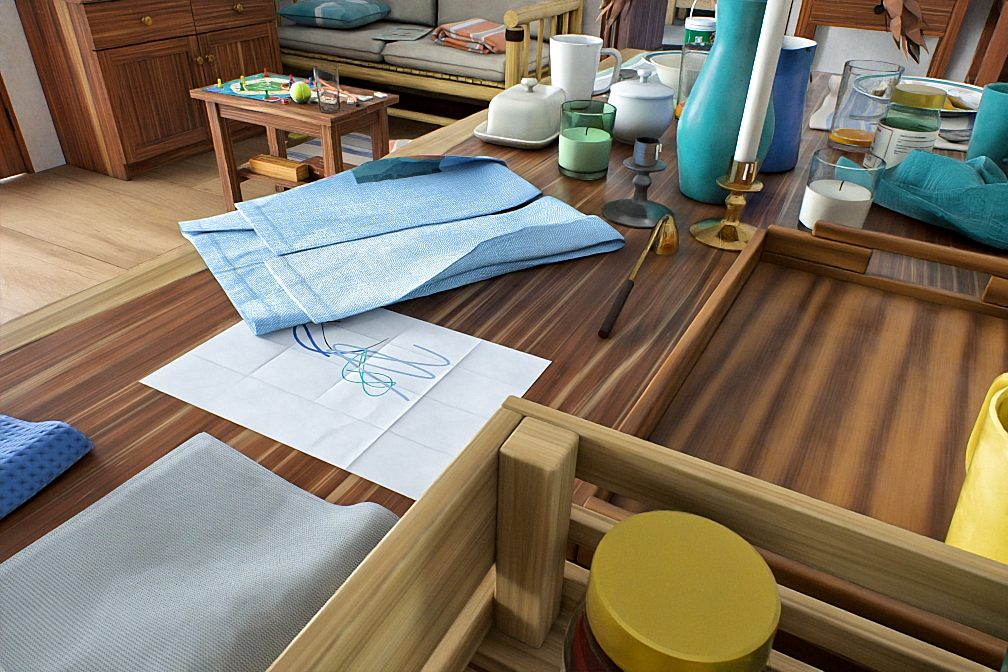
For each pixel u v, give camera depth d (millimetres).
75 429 418
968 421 469
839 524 238
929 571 230
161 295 591
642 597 212
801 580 300
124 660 299
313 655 190
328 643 193
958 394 495
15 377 489
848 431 456
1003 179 768
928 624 281
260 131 3438
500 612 312
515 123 951
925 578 232
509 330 562
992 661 273
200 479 402
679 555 225
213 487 397
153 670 292
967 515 327
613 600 210
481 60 3146
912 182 809
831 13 2739
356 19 3456
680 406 473
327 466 424
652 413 434
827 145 1018
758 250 642
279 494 395
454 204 768
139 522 374
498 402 482
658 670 200
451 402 480
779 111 866
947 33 2604
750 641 200
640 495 273
